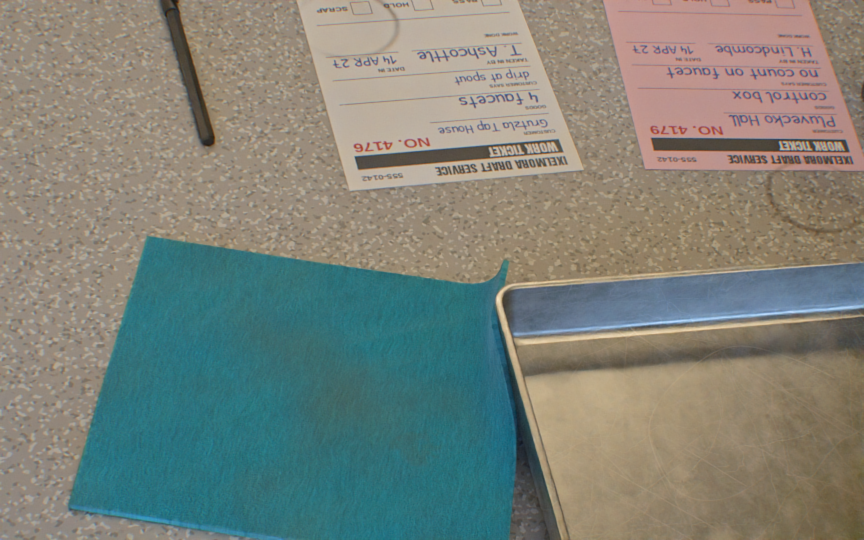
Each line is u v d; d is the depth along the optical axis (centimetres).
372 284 110.6
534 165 118.8
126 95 118.7
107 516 98.7
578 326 109.7
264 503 100.0
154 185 114.1
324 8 126.0
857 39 130.6
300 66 122.2
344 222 113.9
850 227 118.7
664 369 109.0
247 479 100.8
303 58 122.7
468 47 125.1
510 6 128.3
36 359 104.6
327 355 106.8
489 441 104.1
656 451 105.2
